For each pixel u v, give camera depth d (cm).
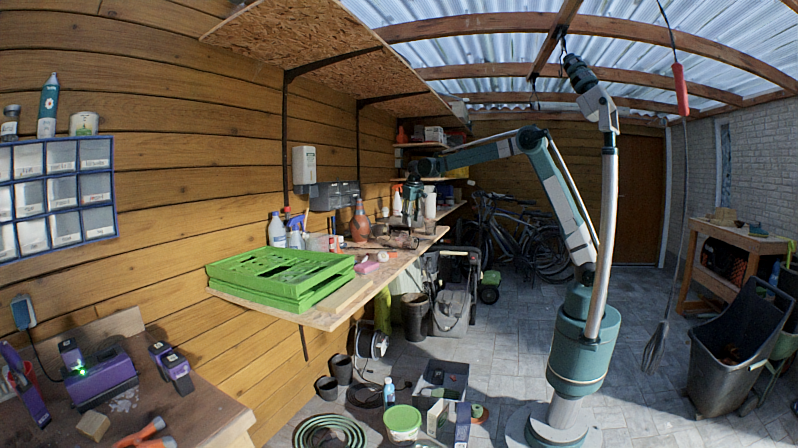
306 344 155.7
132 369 41.2
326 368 173.9
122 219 61.8
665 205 332.4
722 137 193.7
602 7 105.8
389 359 205.2
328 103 169.8
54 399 20.7
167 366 41.4
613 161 73.4
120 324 56.8
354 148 205.9
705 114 209.4
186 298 85.7
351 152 200.8
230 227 108.6
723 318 102.9
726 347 97.5
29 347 22.0
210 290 91.8
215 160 98.2
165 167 77.1
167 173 78.0
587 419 107.1
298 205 150.4
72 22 28.3
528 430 113.6
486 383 171.6
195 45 78.7
